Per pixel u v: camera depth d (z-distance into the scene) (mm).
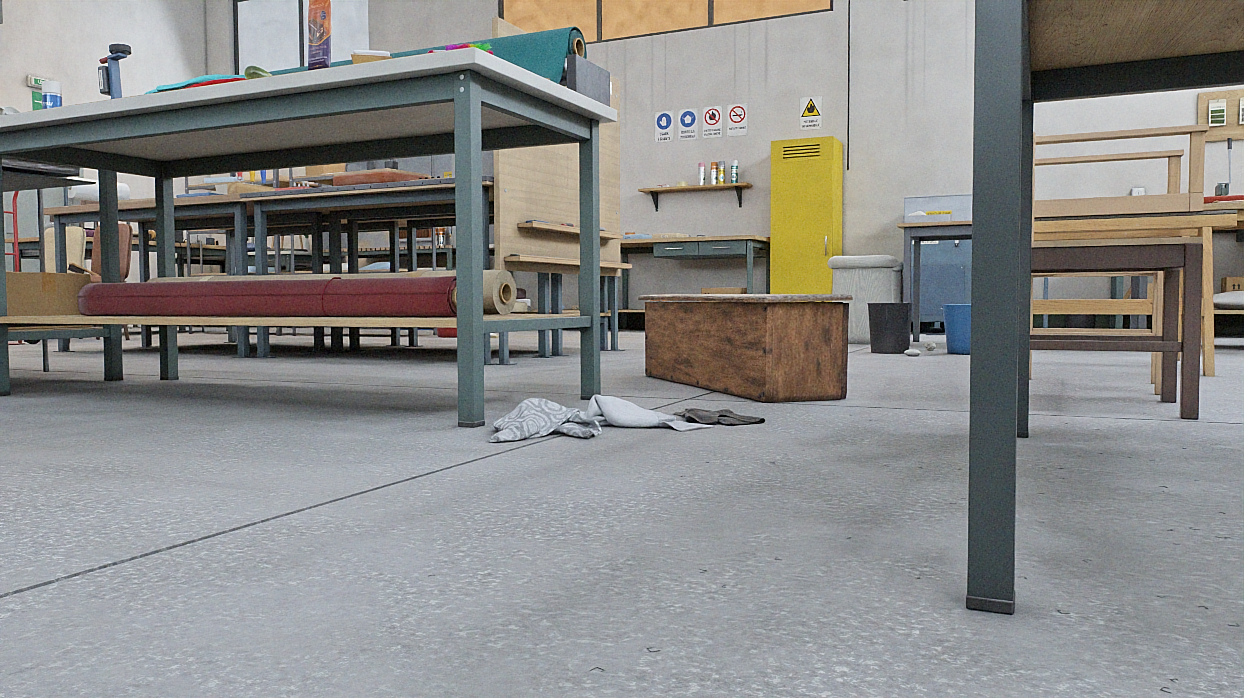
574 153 4739
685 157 8932
